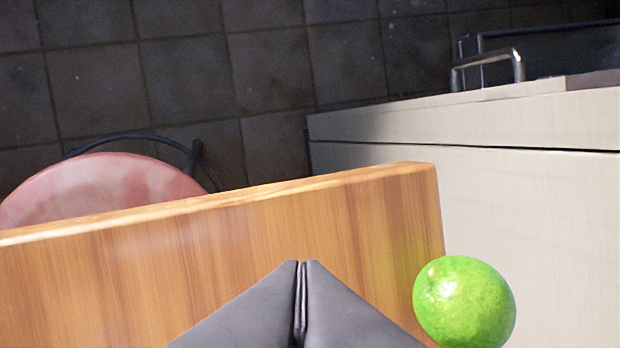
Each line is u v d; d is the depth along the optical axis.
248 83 1.165
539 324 0.445
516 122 0.434
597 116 0.350
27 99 1.041
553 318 0.425
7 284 0.226
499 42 0.714
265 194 0.257
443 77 1.301
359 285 0.274
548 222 0.413
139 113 1.104
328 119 0.955
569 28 0.735
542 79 0.437
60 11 1.046
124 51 1.086
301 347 0.108
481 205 0.503
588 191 0.366
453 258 0.254
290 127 1.200
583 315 0.391
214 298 0.252
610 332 0.367
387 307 0.279
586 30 0.754
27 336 0.230
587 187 0.366
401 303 0.281
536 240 0.431
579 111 0.364
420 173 0.279
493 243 0.493
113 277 0.238
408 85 1.276
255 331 0.103
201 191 0.575
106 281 0.238
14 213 0.517
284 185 0.273
